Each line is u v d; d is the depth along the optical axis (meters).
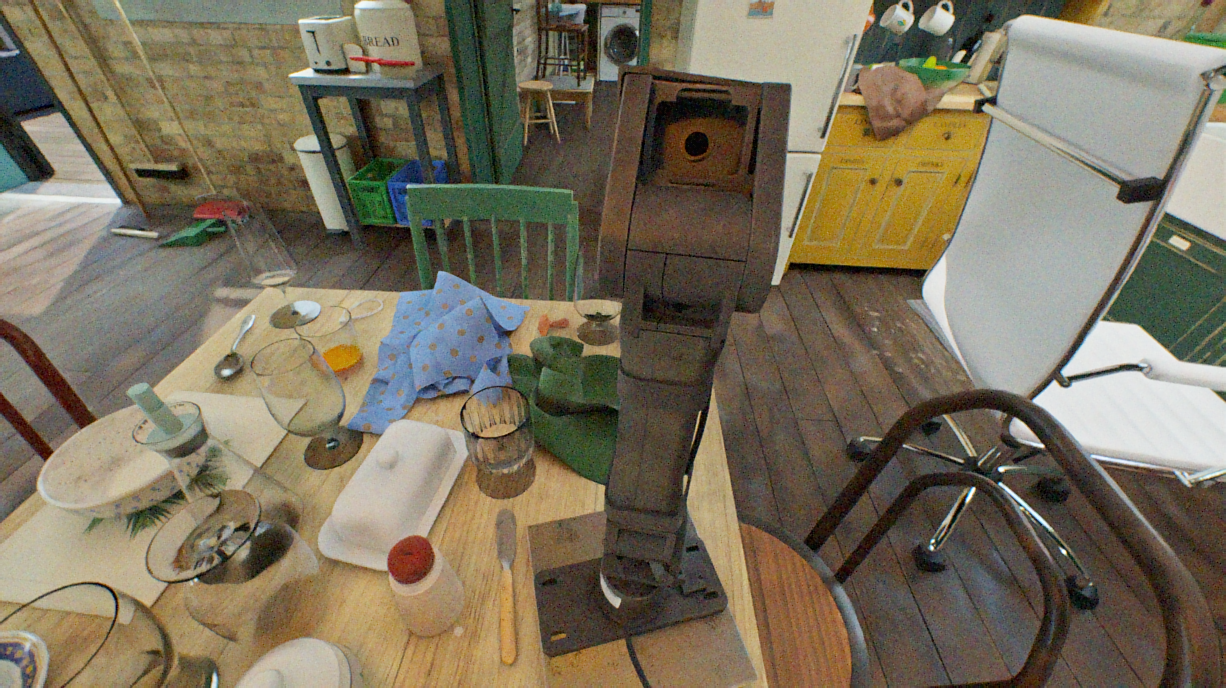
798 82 1.706
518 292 2.259
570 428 0.615
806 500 1.409
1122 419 0.958
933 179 2.078
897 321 2.130
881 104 1.848
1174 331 1.635
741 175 0.250
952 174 2.056
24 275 2.298
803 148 1.853
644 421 0.297
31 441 0.828
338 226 2.653
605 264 0.229
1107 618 1.167
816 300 2.251
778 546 0.828
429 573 0.404
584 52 4.341
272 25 2.264
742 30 1.616
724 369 1.857
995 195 1.003
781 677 0.678
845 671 0.683
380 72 1.997
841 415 1.678
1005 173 0.966
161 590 0.470
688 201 0.224
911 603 1.186
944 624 1.149
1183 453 0.893
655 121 0.260
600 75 6.189
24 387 1.713
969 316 1.060
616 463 0.338
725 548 0.518
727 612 0.454
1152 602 1.198
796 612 0.747
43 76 2.496
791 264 2.517
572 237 1.061
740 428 1.623
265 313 0.841
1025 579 1.238
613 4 5.737
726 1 1.567
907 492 0.671
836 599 0.759
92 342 1.916
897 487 1.450
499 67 2.919
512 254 2.548
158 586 0.473
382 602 0.469
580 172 3.551
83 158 3.587
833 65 1.664
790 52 1.648
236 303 2.146
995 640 1.124
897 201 2.157
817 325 2.095
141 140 2.645
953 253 1.167
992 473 1.298
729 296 0.227
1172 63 0.575
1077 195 0.765
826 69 1.673
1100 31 0.702
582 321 0.839
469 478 0.582
